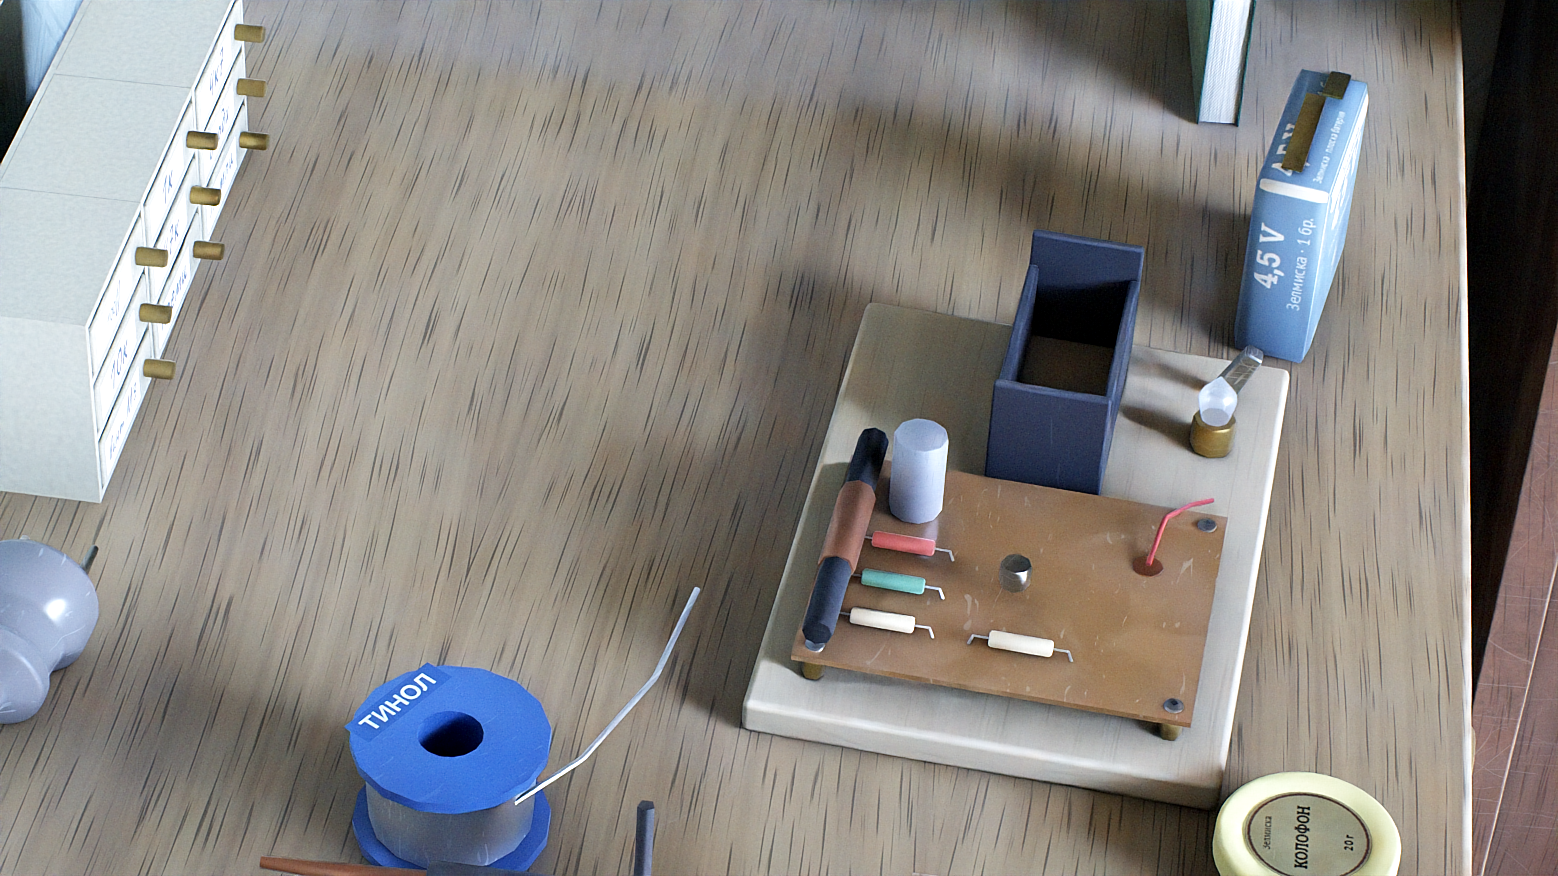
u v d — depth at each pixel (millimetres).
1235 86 1157
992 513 994
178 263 1069
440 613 987
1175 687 945
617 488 1027
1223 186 1142
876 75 1180
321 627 982
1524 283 1325
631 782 942
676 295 1092
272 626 981
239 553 1002
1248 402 1047
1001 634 951
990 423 1002
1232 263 1112
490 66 1178
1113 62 1190
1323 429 1055
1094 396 991
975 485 1002
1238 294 1101
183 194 1065
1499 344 1383
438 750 924
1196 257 1114
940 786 945
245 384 1056
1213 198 1137
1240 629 977
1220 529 991
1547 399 1244
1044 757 940
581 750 950
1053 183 1140
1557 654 1327
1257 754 956
